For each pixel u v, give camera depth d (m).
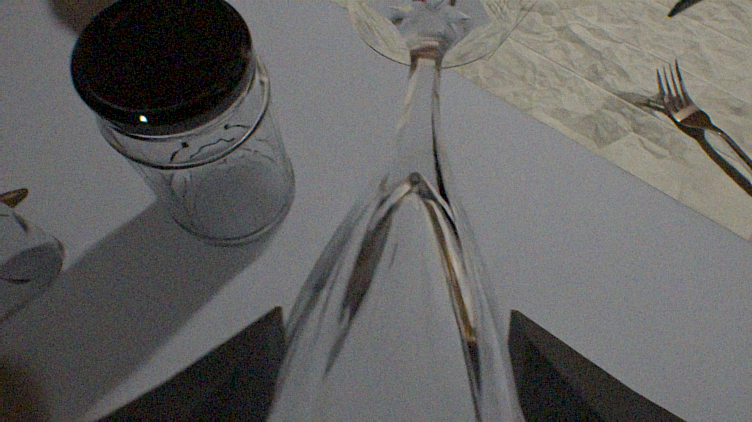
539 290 0.357
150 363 0.330
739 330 0.348
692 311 0.353
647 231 0.378
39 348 0.332
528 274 0.362
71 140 0.399
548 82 0.434
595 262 0.367
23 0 0.459
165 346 0.335
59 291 0.348
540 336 0.106
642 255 0.370
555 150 0.406
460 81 0.432
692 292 0.359
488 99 0.425
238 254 0.363
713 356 0.341
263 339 0.107
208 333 0.339
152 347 0.334
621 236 0.376
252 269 0.358
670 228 0.379
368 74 0.433
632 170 0.399
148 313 0.343
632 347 0.342
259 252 0.364
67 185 0.382
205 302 0.348
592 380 0.089
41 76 0.424
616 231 0.377
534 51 0.448
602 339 0.344
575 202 0.387
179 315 0.343
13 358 0.329
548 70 0.439
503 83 0.432
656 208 0.386
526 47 0.450
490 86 0.431
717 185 0.396
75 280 0.352
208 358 0.097
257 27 0.452
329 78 0.430
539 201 0.386
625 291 0.358
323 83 0.428
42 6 0.456
